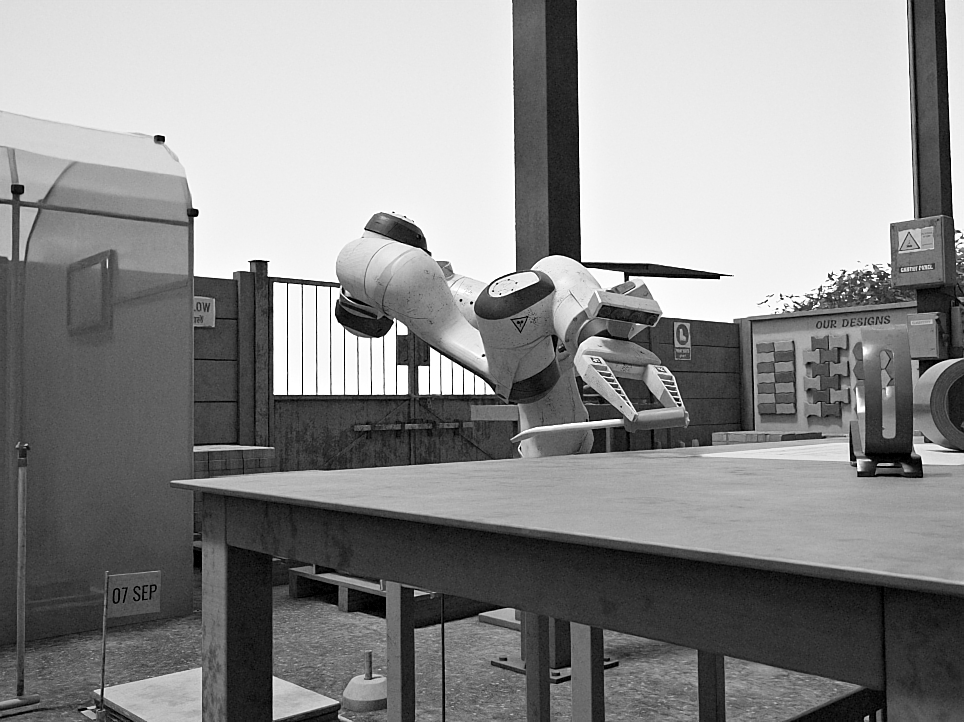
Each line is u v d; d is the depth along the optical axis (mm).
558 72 3117
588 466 934
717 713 1499
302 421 7211
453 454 8202
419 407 7974
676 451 1202
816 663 384
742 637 410
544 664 1733
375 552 615
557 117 3105
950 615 345
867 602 368
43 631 3551
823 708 1236
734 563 391
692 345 10645
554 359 1313
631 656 3196
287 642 3440
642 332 10040
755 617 405
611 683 2890
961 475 771
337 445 7412
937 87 5362
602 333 1175
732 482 729
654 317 1162
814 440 1490
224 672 770
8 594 3473
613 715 2594
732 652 413
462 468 926
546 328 1269
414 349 7950
